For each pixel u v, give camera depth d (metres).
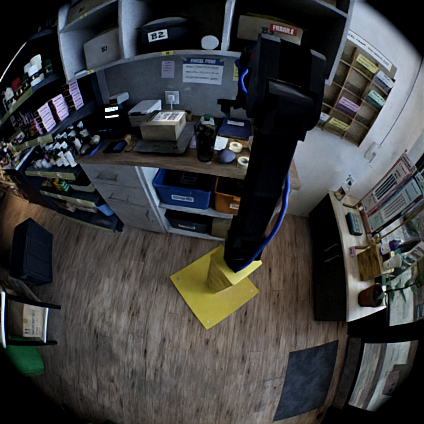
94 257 1.177
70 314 0.823
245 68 0.206
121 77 0.603
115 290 1.060
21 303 0.395
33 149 0.751
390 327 0.459
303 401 0.511
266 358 0.855
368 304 0.566
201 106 0.792
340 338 0.880
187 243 1.362
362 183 1.021
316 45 0.316
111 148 0.644
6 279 0.457
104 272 1.124
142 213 1.047
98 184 0.811
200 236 1.303
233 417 0.480
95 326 0.841
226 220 1.104
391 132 0.543
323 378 0.643
